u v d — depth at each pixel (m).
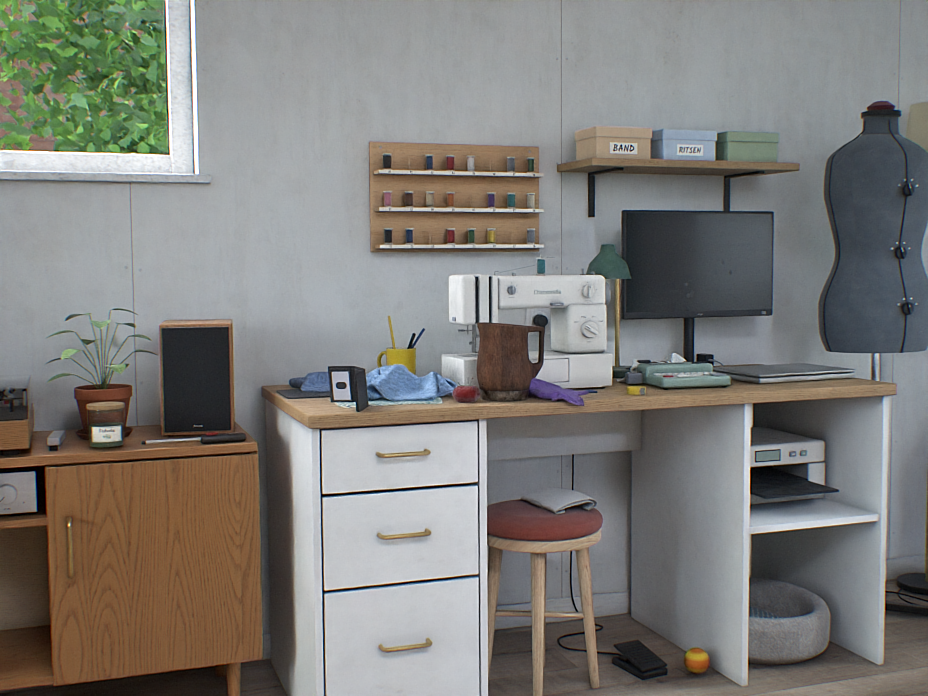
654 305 3.191
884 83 3.604
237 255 2.938
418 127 3.083
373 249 3.050
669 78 3.338
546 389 2.650
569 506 2.733
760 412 3.422
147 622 2.501
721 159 3.241
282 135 2.957
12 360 2.767
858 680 2.845
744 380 2.944
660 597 3.188
